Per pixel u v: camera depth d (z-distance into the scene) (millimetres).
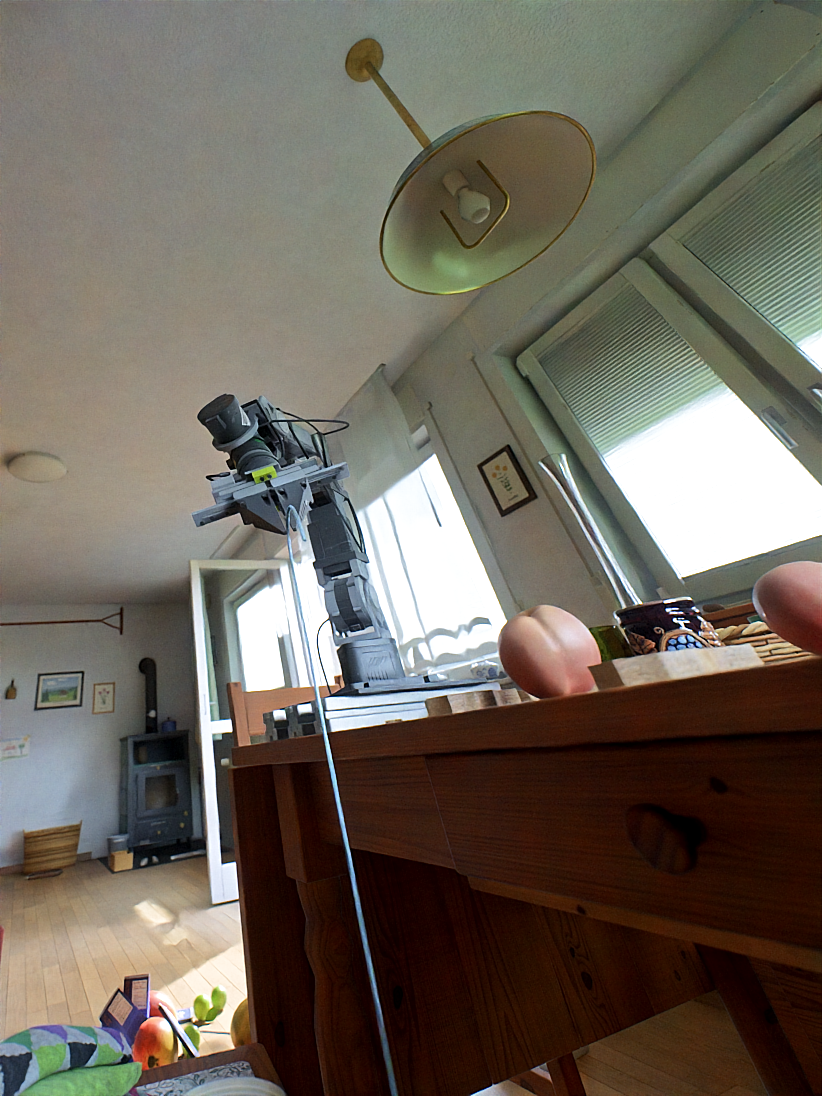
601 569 1746
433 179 1099
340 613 813
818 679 220
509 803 414
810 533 1352
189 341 2484
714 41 1592
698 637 568
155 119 1610
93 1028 464
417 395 2757
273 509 576
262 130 1674
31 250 1962
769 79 1448
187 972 1974
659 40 1573
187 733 5160
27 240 1924
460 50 1537
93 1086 411
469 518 2321
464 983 751
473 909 812
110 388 2725
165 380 2718
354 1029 596
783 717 229
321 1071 594
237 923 2468
